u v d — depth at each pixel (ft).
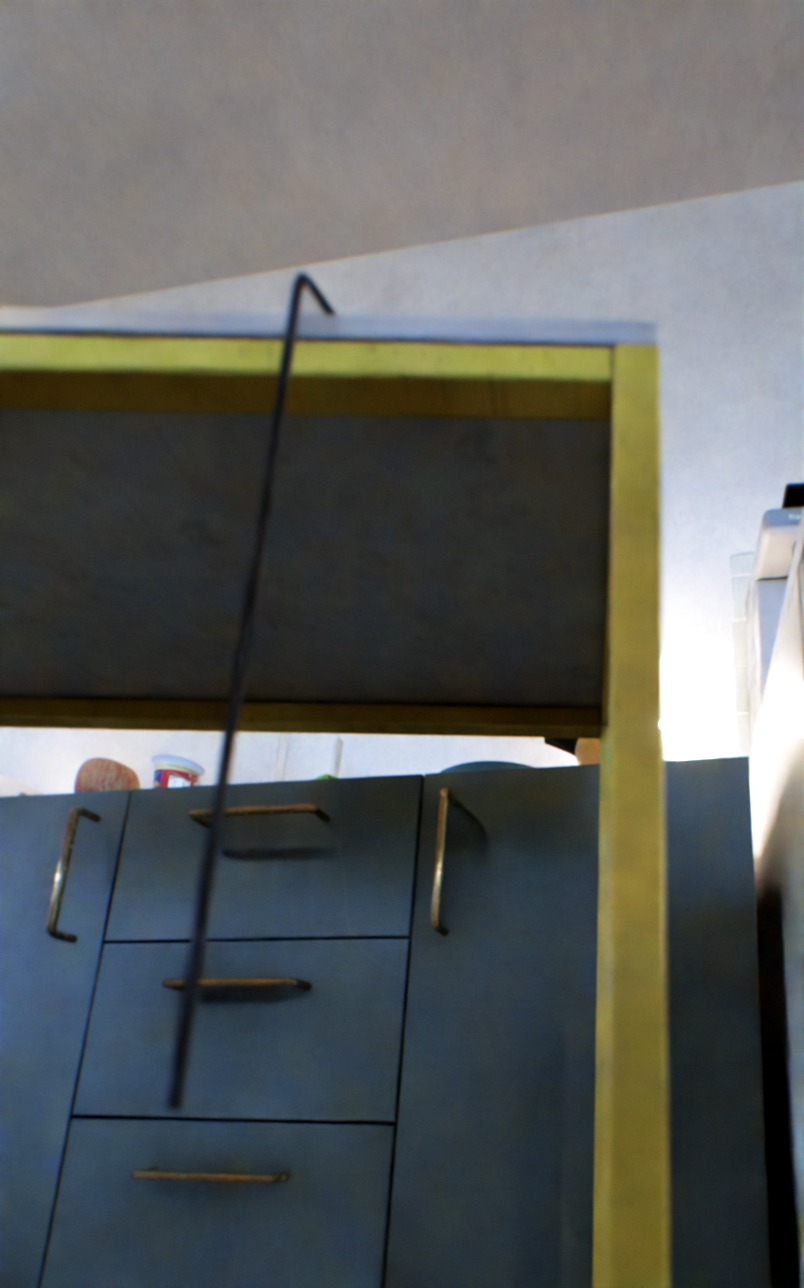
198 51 4.253
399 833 2.511
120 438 1.306
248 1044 2.404
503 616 1.771
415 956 2.390
